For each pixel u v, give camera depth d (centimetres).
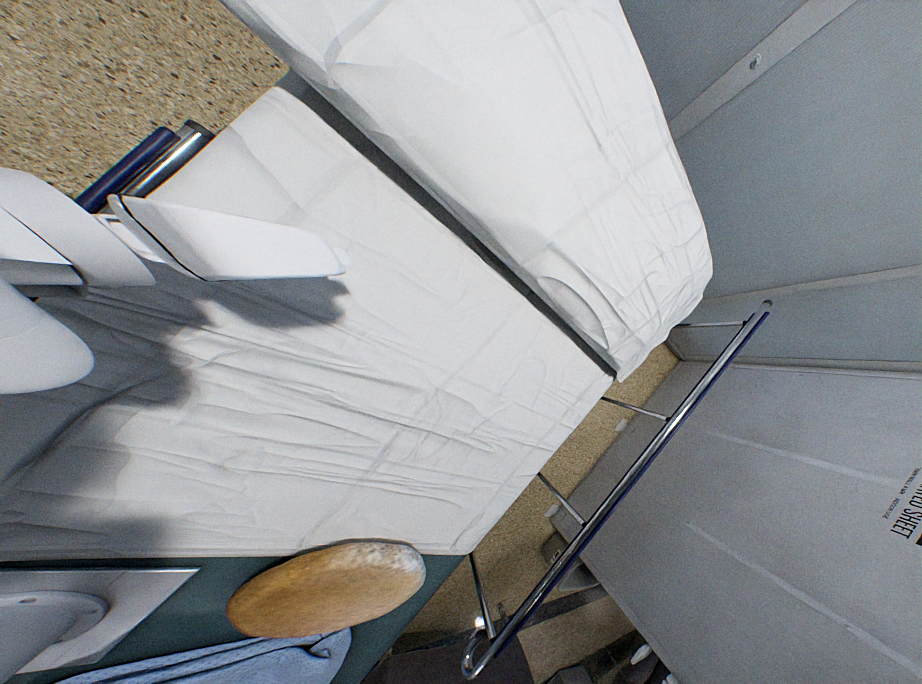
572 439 158.2
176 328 30.0
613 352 57.5
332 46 24.0
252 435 36.8
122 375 29.3
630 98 35.9
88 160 53.5
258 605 38.6
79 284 17.9
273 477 39.7
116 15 50.0
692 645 93.8
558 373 60.8
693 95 54.6
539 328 54.2
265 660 45.2
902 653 67.6
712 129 58.5
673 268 52.5
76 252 16.4
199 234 17.3
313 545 46.2
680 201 46.9
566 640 255.1
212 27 55.3
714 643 90.6
